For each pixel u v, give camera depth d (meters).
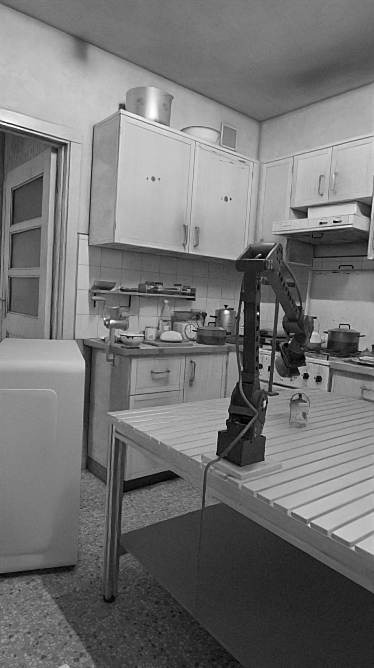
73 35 2.454
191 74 2.810
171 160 2.593
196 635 1.473
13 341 2.205
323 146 2.672
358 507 0.939
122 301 2.849
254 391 1.138
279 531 0.944
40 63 2.365
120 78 2.677
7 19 2.236
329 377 2.382
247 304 1.096
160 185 2.562
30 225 2.857
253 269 1.070
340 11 2.109
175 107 2.959
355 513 0.911
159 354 2.487
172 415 1.583
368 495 1.021
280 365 1.618
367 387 2.203
